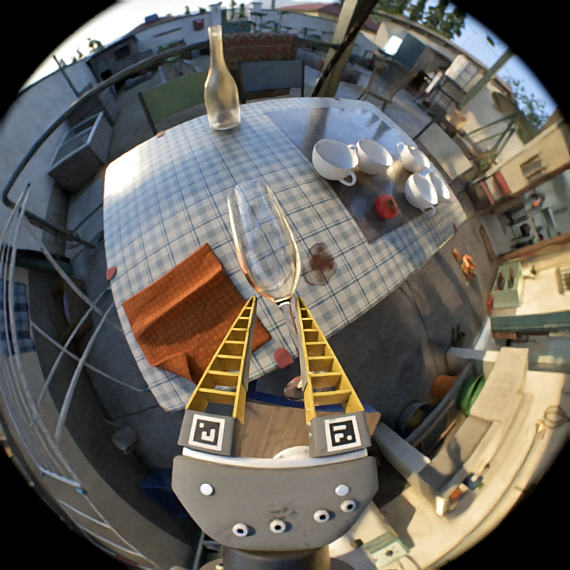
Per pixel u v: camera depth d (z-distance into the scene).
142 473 0.554
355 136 0.410
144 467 0.623
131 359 0.850
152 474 0.593
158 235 0.292
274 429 0.271
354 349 1.048
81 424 0.404
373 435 0.923
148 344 0.254
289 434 0.272
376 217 0.355
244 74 0.441
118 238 0.278
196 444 0.056
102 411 0.668
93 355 0.784
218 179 0.327
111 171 0.300
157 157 0.322
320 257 0.322
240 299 0.291
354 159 0.312
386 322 1.106
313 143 0.376
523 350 0.376
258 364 0.278
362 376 1.023
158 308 0.268
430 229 0.383
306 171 0.356
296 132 0.379
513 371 0.368
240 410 0.083
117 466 0.417
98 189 0.994
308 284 0.311
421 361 1.094
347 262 0.328
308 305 0.305
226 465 0.053
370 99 1.820
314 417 0.074
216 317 0.282
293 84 0.571
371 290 0.325
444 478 0.245
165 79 1.033
